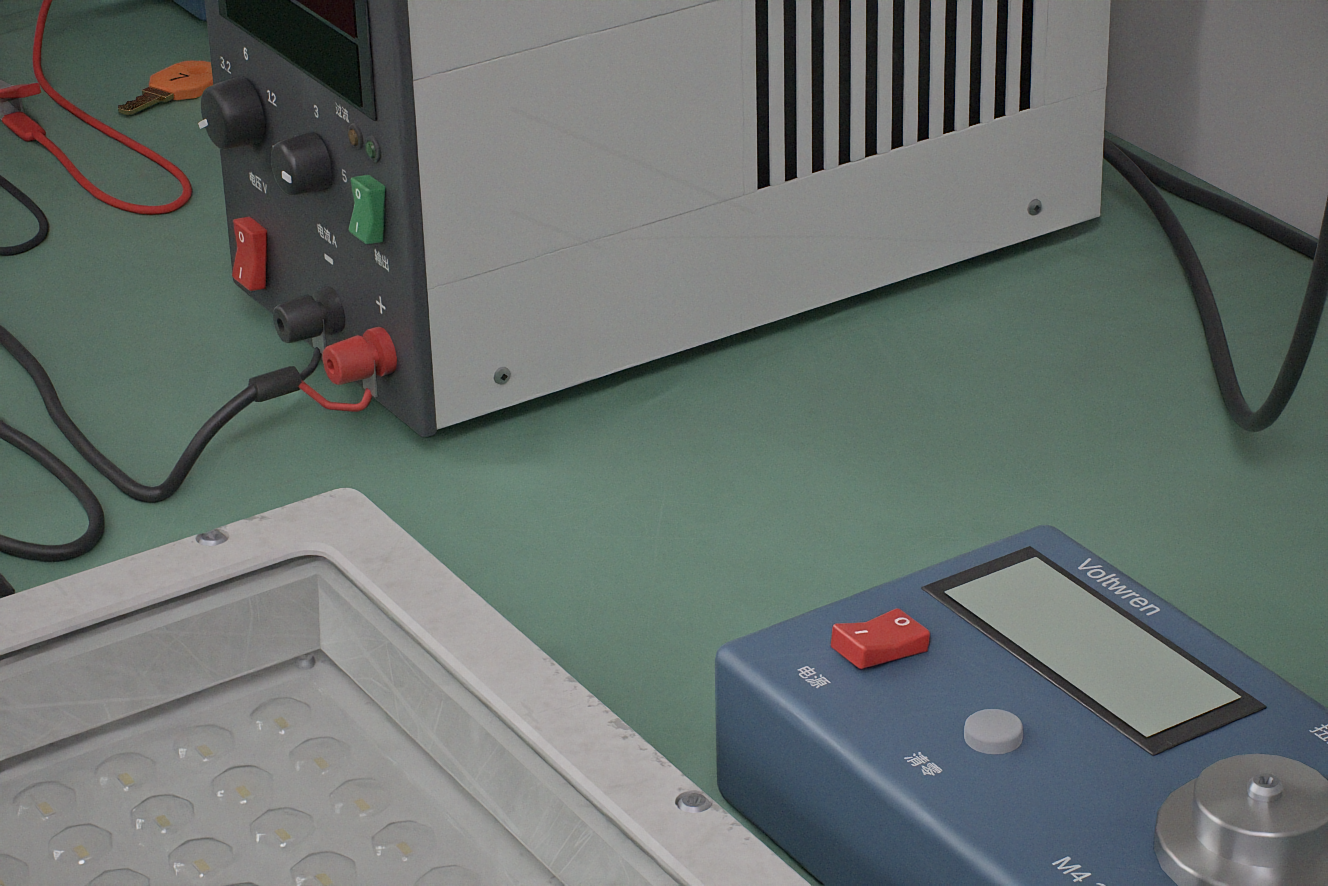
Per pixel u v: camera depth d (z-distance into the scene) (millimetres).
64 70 1276
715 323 1039
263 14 997
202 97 1026
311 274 1028
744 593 922
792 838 804
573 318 1006
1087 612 818
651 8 974
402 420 1000
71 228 1148
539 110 966
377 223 963
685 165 1006
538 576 933
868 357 1046
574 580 931
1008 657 803
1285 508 956
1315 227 1121
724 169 1015
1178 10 1151
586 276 1002
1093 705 782
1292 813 716
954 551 940
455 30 938
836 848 786
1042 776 758
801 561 937
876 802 762
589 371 1019
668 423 1011
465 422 1015
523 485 980
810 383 1032
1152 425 1002
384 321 989
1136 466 980
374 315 995
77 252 1131
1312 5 1090
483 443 1003
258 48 1012
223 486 984
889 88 1039
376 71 942
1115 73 1192
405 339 980
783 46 1008
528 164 972
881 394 1024
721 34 992
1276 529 946
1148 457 985
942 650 806
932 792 753
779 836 809
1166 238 1118
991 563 840
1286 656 887
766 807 811
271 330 1074
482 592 927
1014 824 742
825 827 787
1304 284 1084
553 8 954
